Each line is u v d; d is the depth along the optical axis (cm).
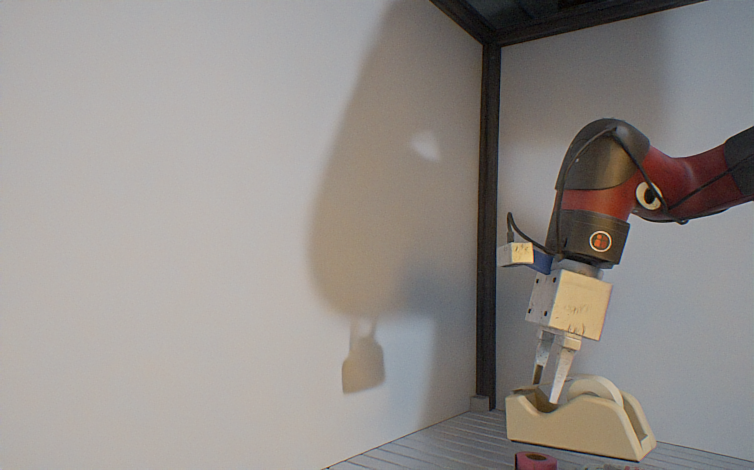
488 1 314.3
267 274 90.6
